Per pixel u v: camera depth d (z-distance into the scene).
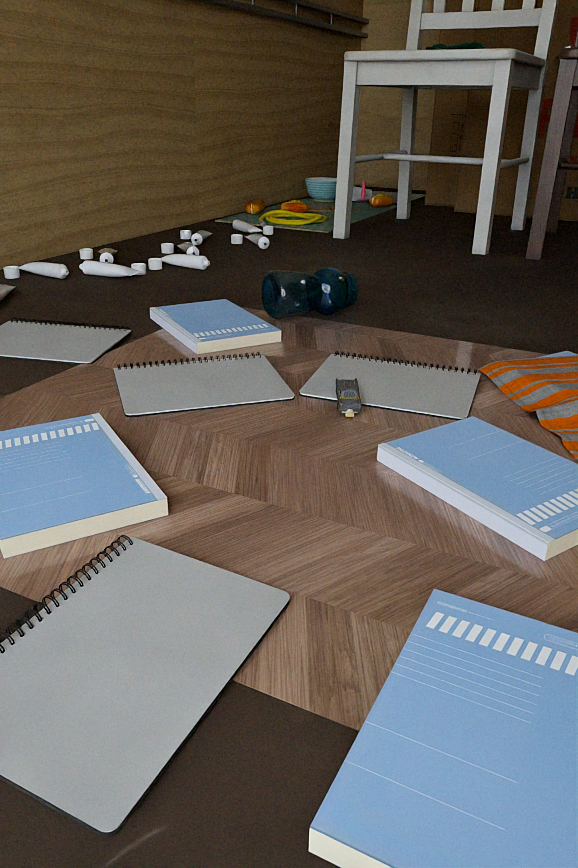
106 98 1.694
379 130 3.040
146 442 0.759
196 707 0.423
